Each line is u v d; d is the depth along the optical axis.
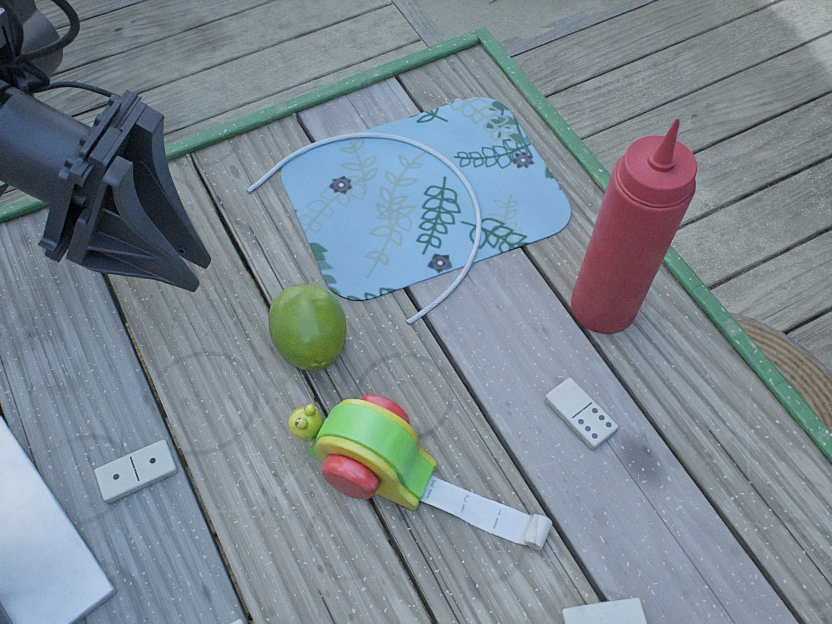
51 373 0.628
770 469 0.592
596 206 0.713
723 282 1.563
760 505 0.579
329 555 0.559
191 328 0.649
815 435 0.597
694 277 0.665
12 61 0.496
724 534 0.567
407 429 0.549
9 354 0.636
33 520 0.561
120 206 0.507
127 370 0.629
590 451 0.598
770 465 0.594
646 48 1.880
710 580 0.552
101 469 0.579
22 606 0.533
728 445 0.601
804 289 1.550
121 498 0.578
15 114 0.505
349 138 0.746
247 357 0.636
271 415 0.611
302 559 0.558
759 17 1.933
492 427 0.620
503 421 0.609
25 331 0.646
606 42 1.890
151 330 0.647
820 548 0.564
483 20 1.927
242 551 0.560
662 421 0.611
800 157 1.715
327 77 1.828
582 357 0.637
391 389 0.623
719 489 0.584
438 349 0.640
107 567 0.554
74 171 0.487
